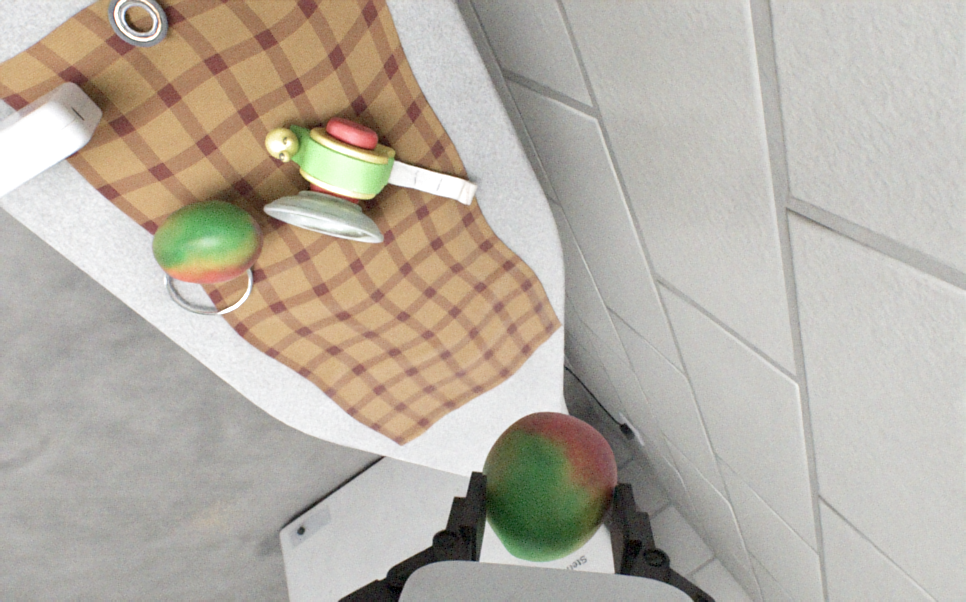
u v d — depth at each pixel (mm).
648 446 1636
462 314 642
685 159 461
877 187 305
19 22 370
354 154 435
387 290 587
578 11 461
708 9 331
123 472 1587
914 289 326
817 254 385
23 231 1190
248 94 443
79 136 350
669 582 221
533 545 248
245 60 431
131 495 1637
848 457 538
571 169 719
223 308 524
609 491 263
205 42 415
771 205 398
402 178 520
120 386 1453
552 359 742
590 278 992
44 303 1279
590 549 1419
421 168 524
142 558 1774
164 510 1711
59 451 1479
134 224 461
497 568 200
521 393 753
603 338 1225
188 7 400
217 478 1728
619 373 1322
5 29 369
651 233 623
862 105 281
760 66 326
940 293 311
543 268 656
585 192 727
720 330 620
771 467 765
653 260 670
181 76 420
